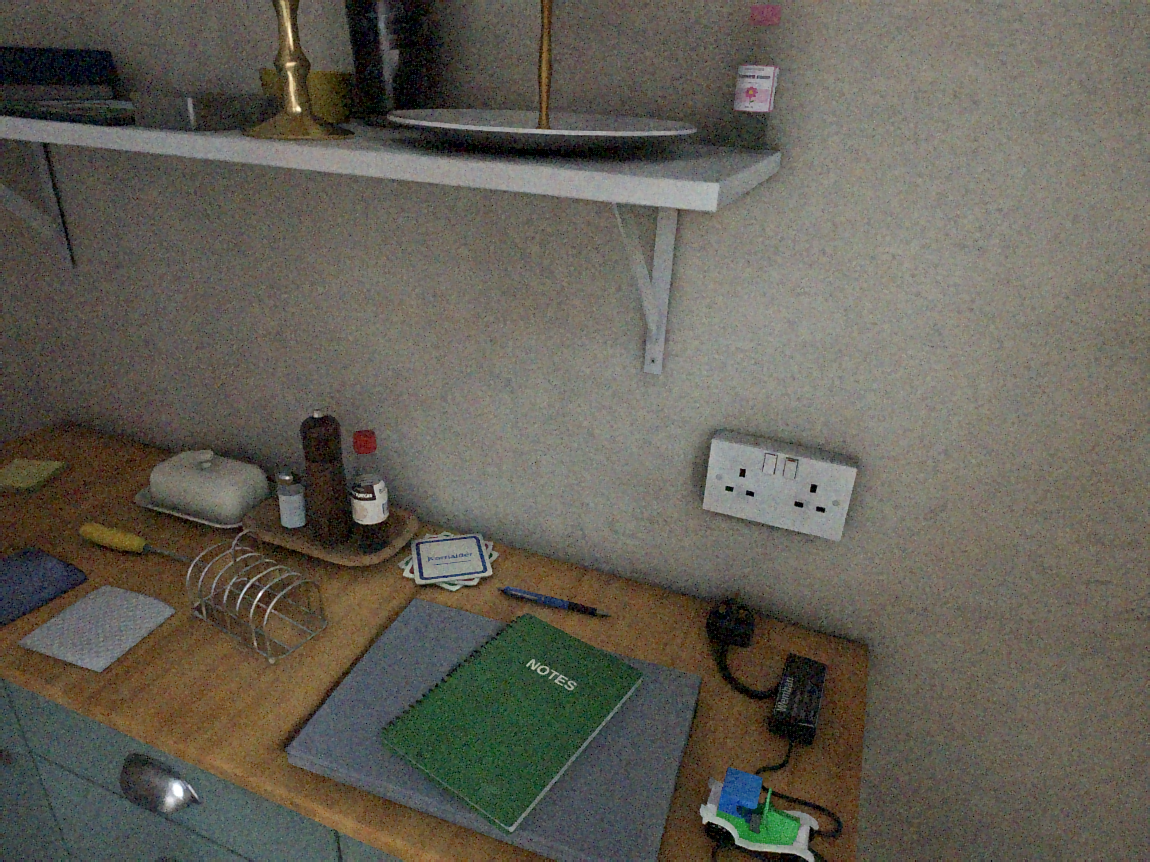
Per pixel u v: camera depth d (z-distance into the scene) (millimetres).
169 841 809
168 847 816
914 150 639
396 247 876
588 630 838
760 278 730
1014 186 621
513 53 737
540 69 585
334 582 897
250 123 653
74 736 797
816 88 649
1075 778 808
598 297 803
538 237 803
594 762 650
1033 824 850
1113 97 575
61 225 1069
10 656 766
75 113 665
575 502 921
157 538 963
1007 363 675
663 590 909
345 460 1045
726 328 762
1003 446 704
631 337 806
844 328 718
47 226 1059
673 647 819
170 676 750
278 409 1056
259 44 841
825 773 677
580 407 865
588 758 654
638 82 703
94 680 741
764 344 754
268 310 991
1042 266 636
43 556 912
